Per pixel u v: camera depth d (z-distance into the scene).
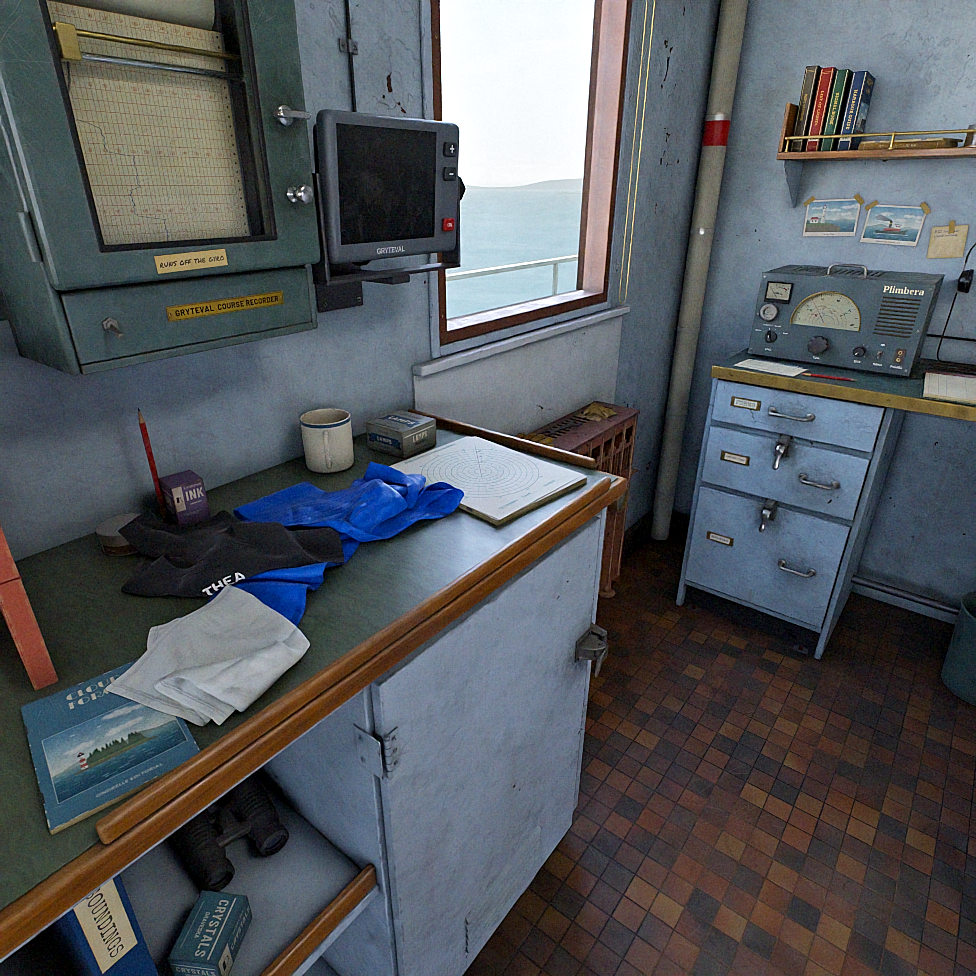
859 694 1.844
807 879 1.352
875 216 1.892
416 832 0.837
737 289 2.204
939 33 1.677
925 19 1.685
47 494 0.824
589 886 1.339
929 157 1.669
